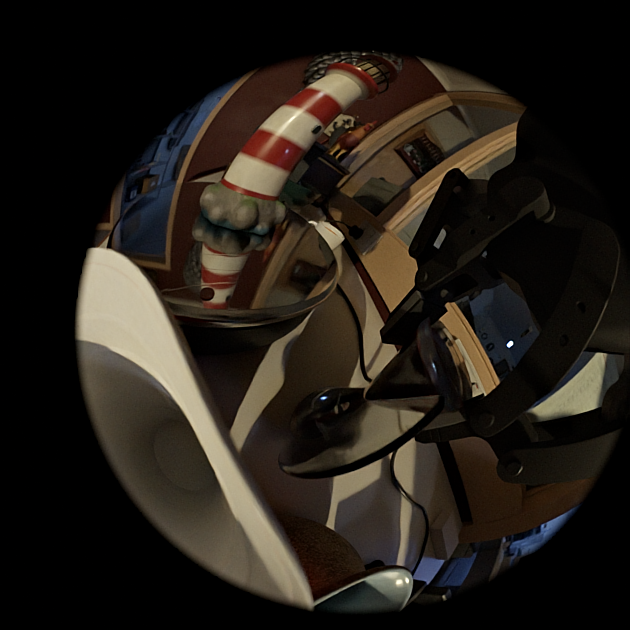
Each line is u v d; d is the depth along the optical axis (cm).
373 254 38.3
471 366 20.4
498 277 5.0
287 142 5.5
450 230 6.6
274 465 7.8
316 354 16.7
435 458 19.3
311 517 6.2
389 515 9.1
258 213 9.5
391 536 7.0
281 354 13.8
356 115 40.4
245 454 6.9
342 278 31.8
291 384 12.8
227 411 7.8
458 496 16.3
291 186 27.4
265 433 8.9
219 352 8.6
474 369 20.0
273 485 6.6
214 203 6.4
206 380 7.7
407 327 8.4
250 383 10.3
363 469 11.8
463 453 18.4
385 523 8.2
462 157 21.4
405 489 12.5
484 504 11.1
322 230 26.8
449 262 5.3
